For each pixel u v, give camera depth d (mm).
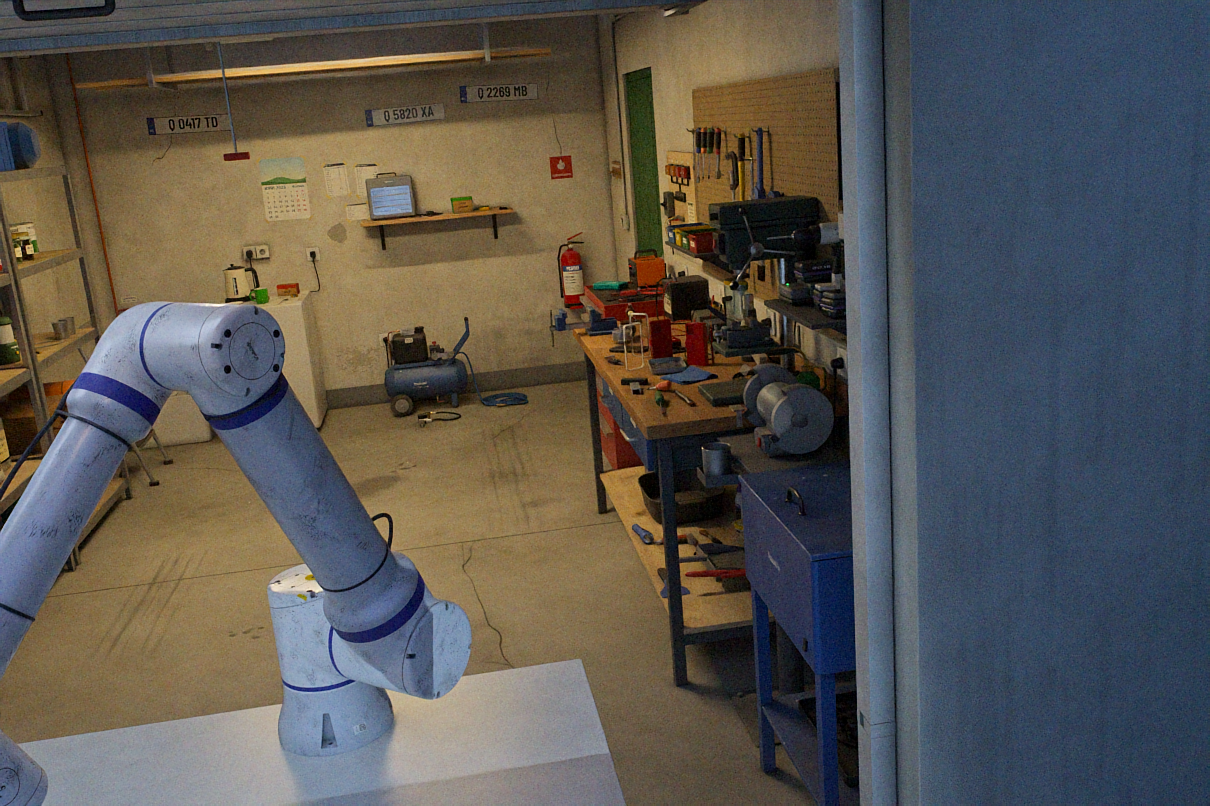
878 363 1943
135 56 7024
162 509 5881
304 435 1540
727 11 4316
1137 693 2070
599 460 5207
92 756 1943
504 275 7705
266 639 4237
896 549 2018
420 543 5088
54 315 6592
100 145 7114
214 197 7293
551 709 1970
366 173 7404
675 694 3590
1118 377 1910
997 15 1730
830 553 2404
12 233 5207
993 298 1840
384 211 7322
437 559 4883
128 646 4277
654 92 5855
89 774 1887
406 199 7335
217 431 1500
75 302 6992
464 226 7585
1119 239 1850
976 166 1782
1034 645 2010
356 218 7463
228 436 1494
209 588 4774
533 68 7411
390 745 1898
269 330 1456
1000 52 1744
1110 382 1910
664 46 5489
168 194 7245
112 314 7367
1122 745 2092
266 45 7126
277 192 7346
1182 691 2084
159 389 1503
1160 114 1809
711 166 4747
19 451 5088
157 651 4214
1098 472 1947
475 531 5181
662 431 3392
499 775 1784
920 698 2000
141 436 1503
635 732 3390
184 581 4875
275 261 7448
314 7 2342
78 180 7142
